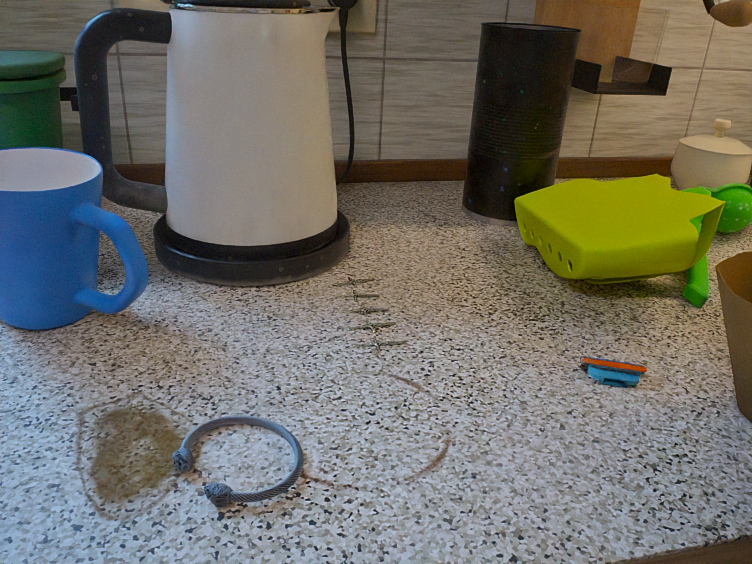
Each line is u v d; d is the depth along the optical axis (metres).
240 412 0.361
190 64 0.459
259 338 0.435
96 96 0.467
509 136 0.621
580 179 0.634
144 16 0.458
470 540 0.285
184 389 0.378
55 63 0.527
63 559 0.264
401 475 0.321
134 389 0.375
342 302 0.489
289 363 0.409
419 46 0.729
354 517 0.294
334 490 0.309
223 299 0.484
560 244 0.514
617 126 0.835
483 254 0.589
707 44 0.810
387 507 0.301
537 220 0.560
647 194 0.556
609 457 0.340
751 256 0.390
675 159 0.785
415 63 0.737
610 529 0.294
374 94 0.742
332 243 0.549
